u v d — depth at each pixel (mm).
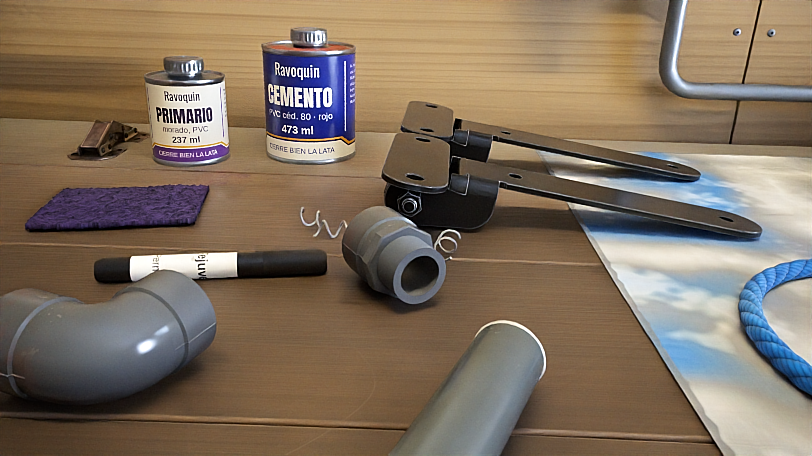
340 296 394
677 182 624
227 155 651
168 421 287
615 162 616
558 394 311
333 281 412
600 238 489
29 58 763
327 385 311
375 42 749
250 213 516
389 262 369
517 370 276
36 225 466
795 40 740
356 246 389
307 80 613
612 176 635
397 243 374
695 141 782
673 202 521
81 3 741
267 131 655
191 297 307
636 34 741
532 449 275
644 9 731
